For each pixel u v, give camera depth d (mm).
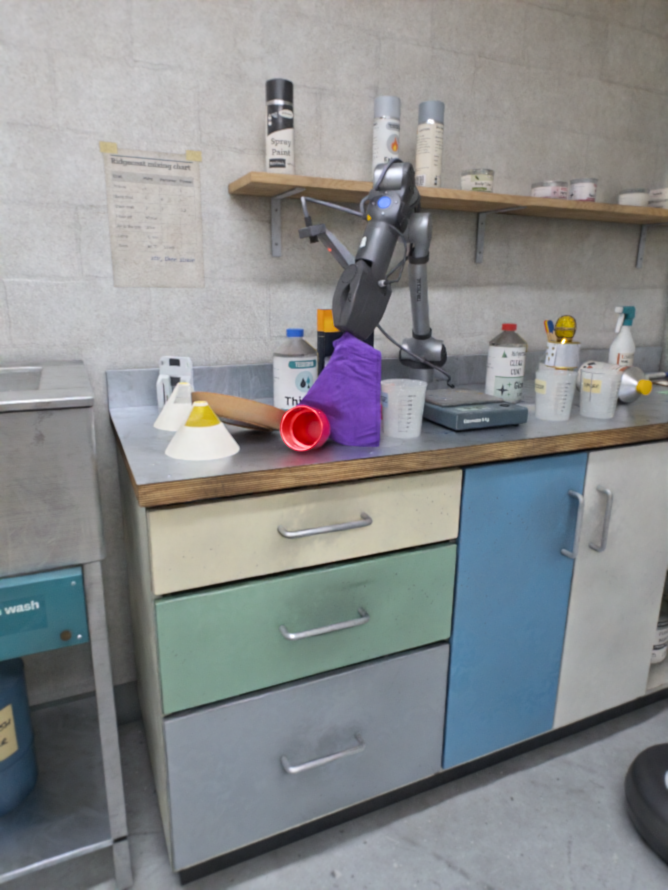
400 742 1270
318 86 1449
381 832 1336
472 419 1225
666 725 1674
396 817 1374
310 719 1154
